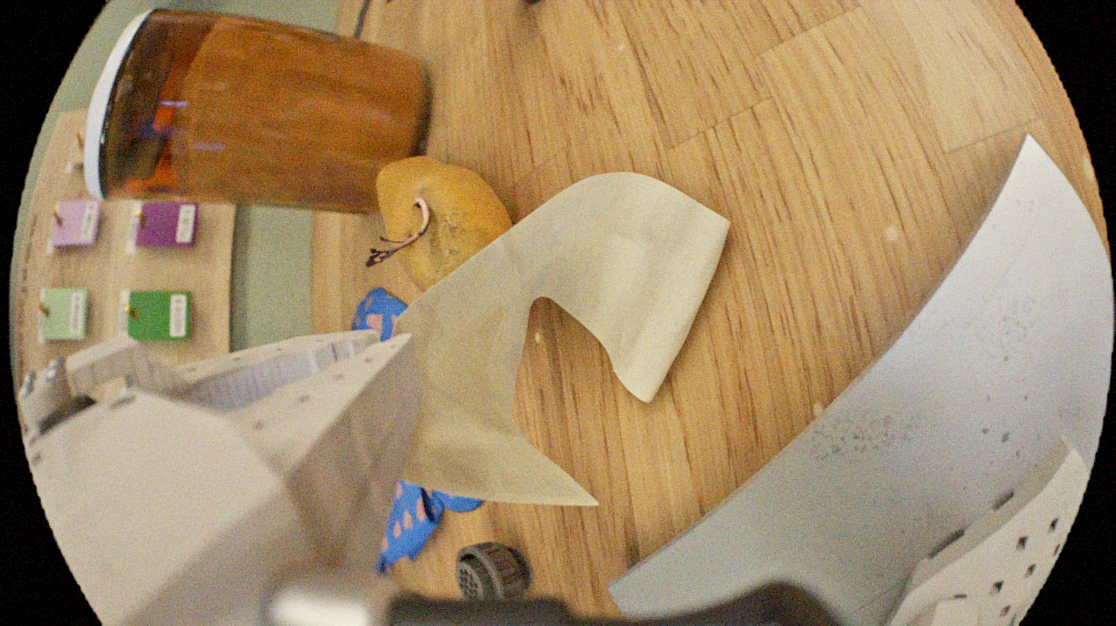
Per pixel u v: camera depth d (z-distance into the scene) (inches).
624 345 5.91
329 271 16.78
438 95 10.66
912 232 3.65
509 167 8.34
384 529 2.36
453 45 10.33
